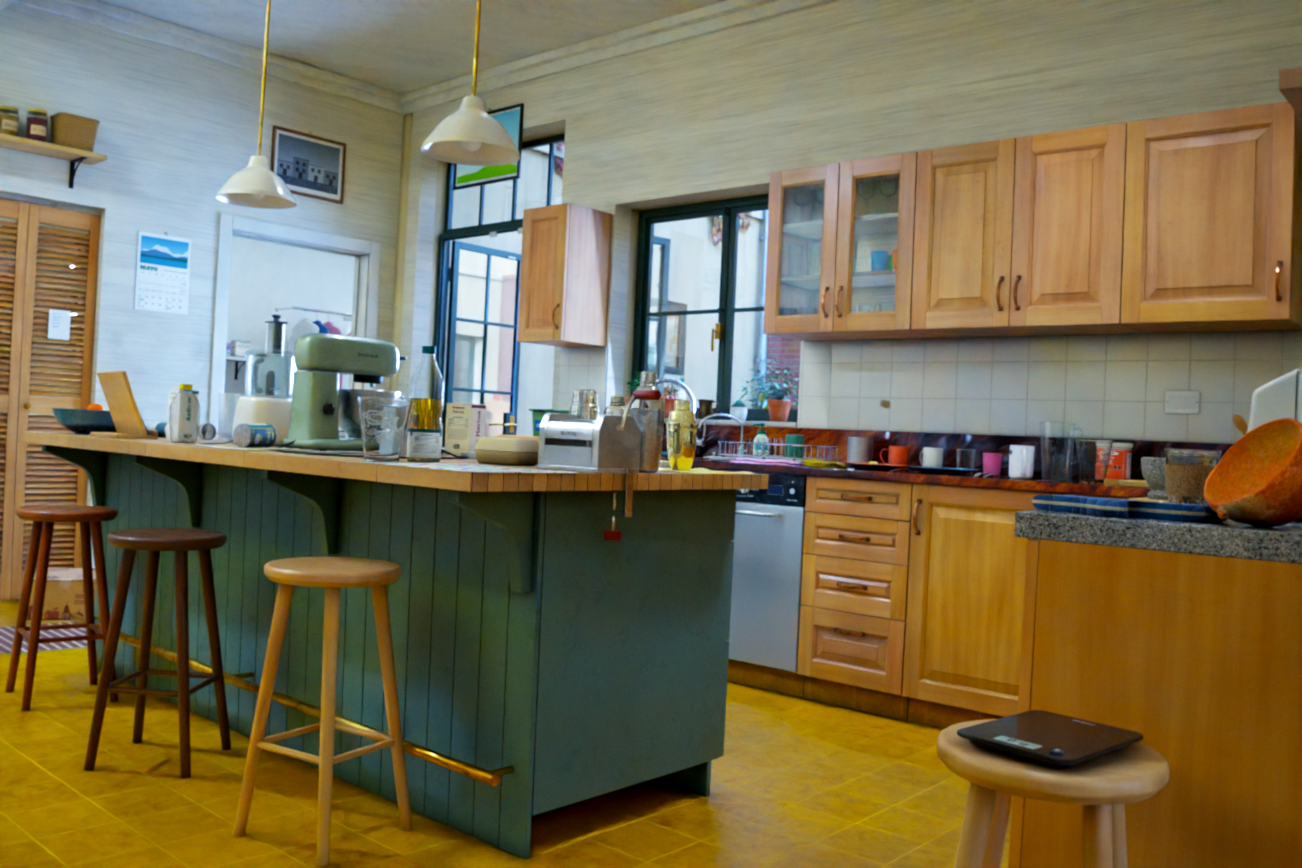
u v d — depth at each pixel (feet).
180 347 19.509
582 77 19.439
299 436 10.396
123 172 18.604
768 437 16.442
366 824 8.716
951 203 13.494
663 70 18.168
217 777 9.636
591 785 8.681
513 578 8.179
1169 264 11.754
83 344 18.378
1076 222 12.449
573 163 19.515
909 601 12.730
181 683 9.629
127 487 12.981
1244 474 5.365
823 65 16.080
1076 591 5.326
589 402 9.102
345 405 10.760
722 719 9.972
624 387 19.128
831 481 13.487
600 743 8.745
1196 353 12.513
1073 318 12.440
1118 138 12.149
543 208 18.396
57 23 17.651
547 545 8.233
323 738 7.950
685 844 8.642
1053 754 4.394
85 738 10.523
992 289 13.119
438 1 17.568
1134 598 5.141
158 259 19.129
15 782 9.133
